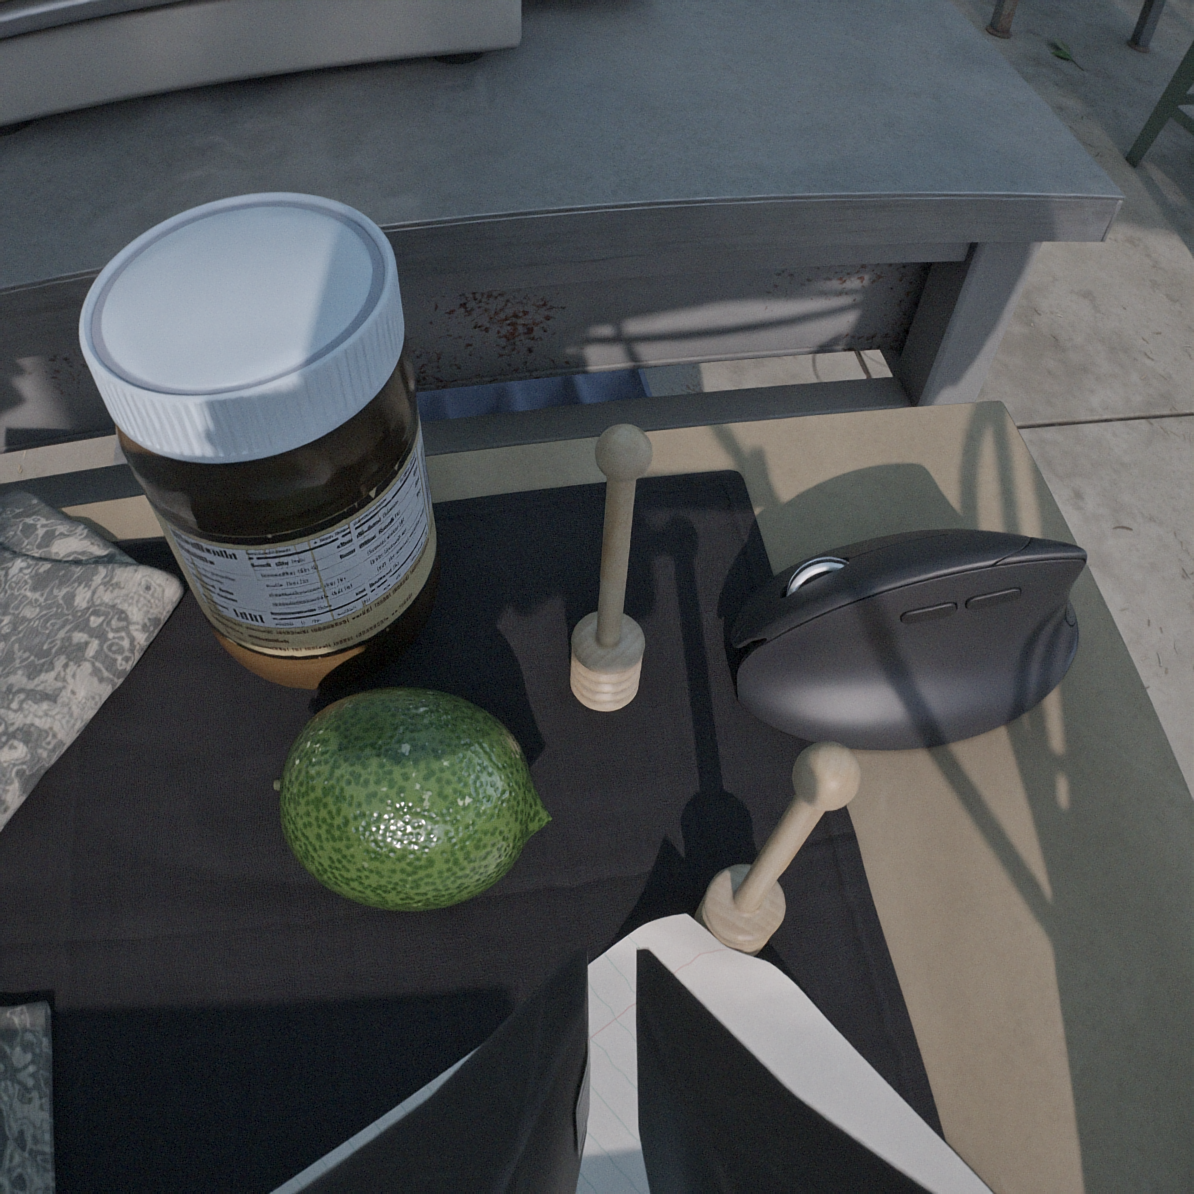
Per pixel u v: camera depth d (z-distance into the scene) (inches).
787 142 17.40
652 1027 3.77
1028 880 10.79
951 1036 9.83
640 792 11.30
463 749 9.25
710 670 12.18
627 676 11.24
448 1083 3.32
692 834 11.01
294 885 10.53
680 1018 3.84
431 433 22.36
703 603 12.71
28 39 15.62
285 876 10.59
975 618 10.70
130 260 8.59
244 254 8.57
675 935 10.03
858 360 60.69
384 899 9.21
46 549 12.68
